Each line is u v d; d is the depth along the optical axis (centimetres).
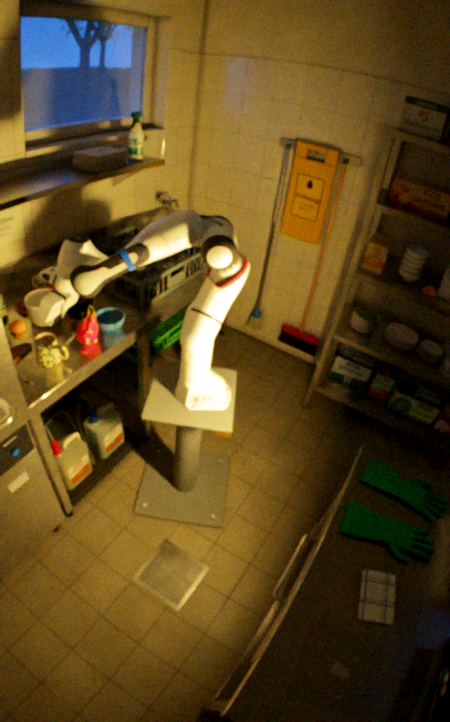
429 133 143.1
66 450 173.7
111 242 221.4
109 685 114.4
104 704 107.7
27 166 151.9
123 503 184.1
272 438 227.9
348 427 239.4
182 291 184.9
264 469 209.5
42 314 115.7
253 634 137.7
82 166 158.8
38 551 156.5
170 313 174.2
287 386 265.6
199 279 195.8
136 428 224.0
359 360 231.8
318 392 263.4
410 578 83.2
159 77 201.1
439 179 178.7
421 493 103.0
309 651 69.1
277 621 77.1
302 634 72.4
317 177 211.2
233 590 153.7
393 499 103.3
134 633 133.7
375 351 203.9
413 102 140.1
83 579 149.8
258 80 204.0
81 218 196.0
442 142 154.2
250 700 60.0
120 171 165.6
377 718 55.3
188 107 227.4
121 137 192.3
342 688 61.7
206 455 212.4
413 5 137.9
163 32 183.8
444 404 217.2
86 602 141.5
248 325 292.4
